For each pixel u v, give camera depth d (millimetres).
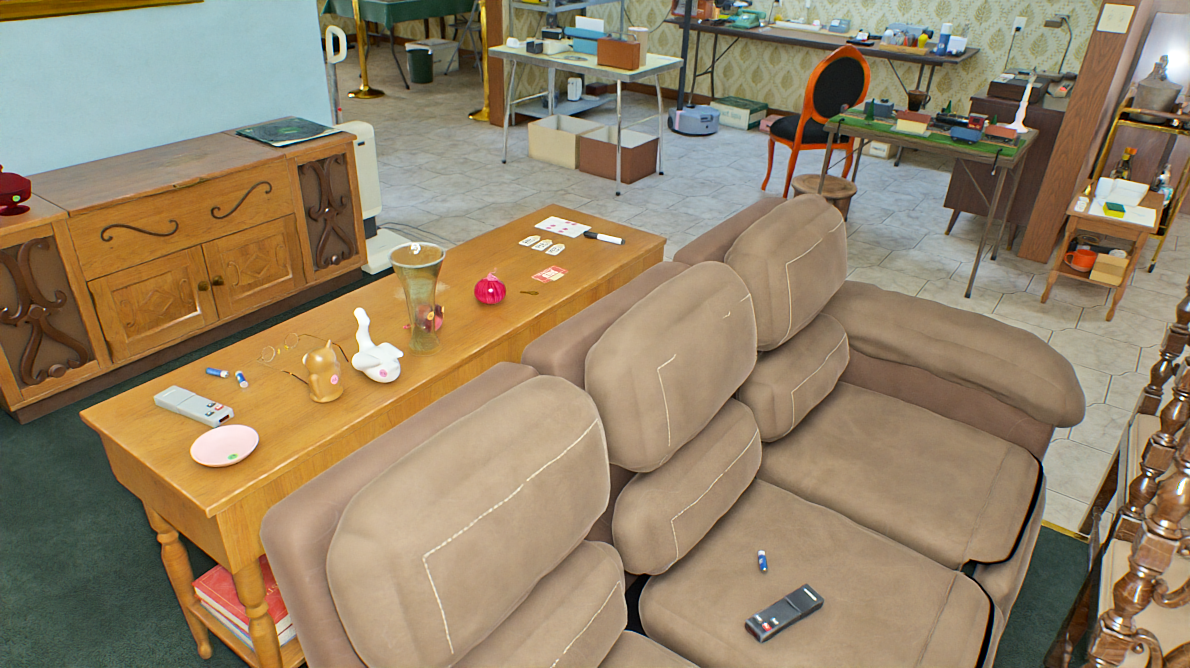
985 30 5352
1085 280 3620
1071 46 5100
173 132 3238
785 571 1610
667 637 1535
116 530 2285
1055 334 3483
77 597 2073
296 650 1725
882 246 4275
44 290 2598
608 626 1342
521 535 1095
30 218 2490
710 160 5493
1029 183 4049
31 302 2578
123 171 2893
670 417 1415
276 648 1621
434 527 1002
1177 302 3798
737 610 1519
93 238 2658
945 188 5139
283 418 1567
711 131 5999
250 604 1529
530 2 5612
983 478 1900
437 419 1232
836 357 2087
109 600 2068
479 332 1885
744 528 1706
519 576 1108
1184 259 4254
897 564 1644
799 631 1482
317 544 1044
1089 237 3888
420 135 5788
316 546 1043
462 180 4973
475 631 1060
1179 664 1177
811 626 1496
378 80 7251
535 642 1228
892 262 4096
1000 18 5272
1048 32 5144
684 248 1864
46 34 2768
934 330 2191
